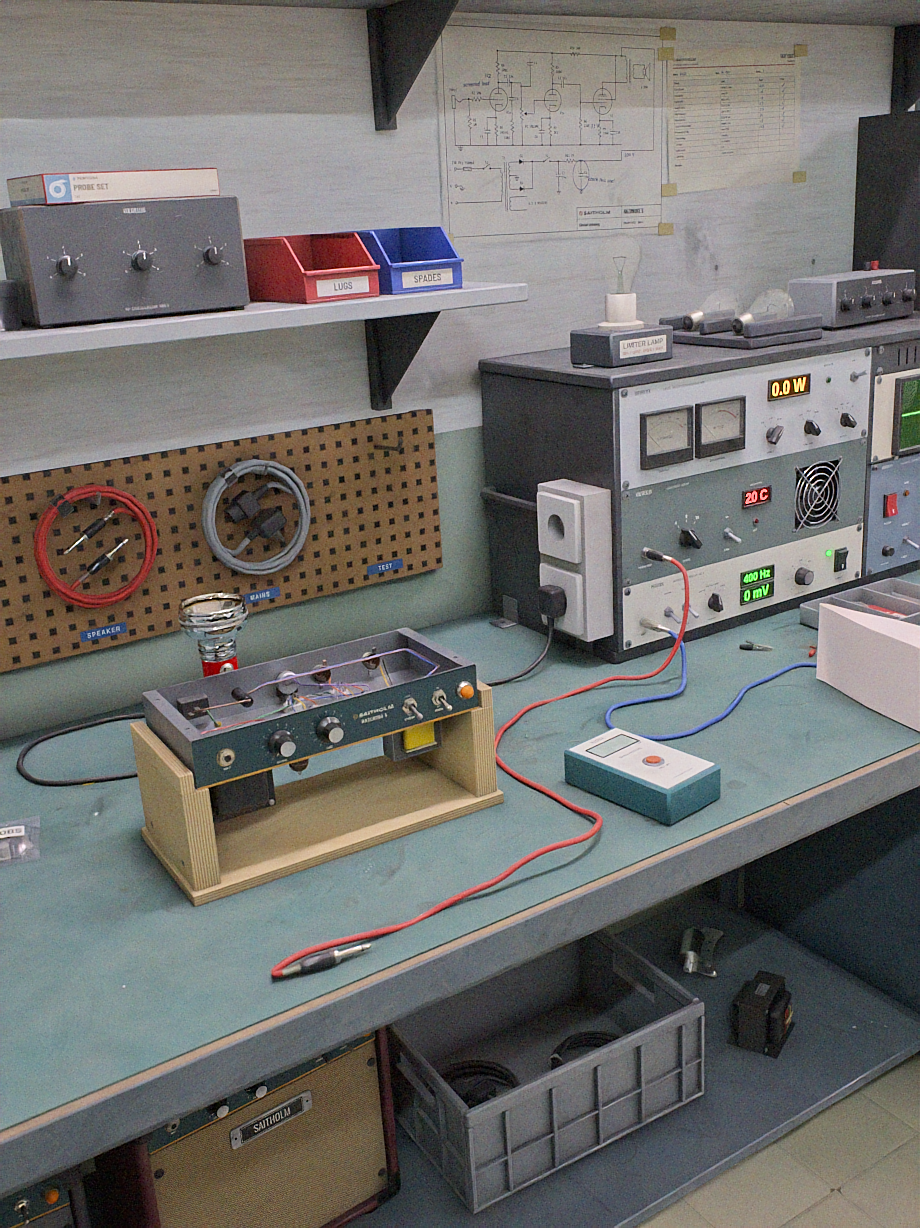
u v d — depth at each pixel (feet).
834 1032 6.317
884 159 6.797
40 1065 3.096
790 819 4.181
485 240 5.834
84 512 5.030
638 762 4.243
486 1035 6.351
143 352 5.074
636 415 5.198
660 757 4.258
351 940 3.494
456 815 4.205
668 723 4.858
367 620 5.983
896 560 6.404
